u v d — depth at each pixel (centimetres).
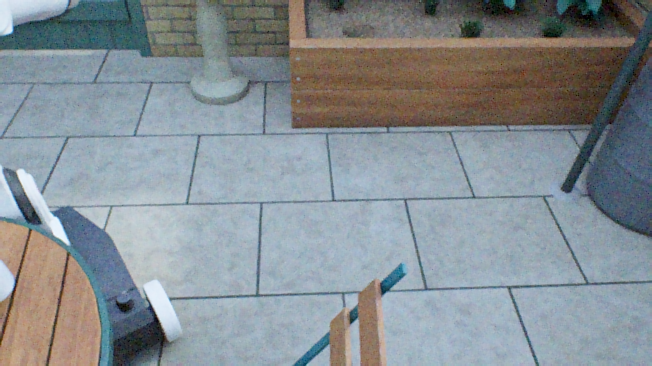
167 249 192.1
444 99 240.0
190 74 278.1
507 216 209.9
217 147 235.3
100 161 225.9
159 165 225.2
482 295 181.8
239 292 179.7
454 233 202.4
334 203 212.1
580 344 169.4
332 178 223.0
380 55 221.3
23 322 87.8
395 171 227.4
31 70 275.8
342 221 205.0
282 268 187.7
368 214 208.2
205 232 198.6
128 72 277.7
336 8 252.0
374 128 249.1
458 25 231.7
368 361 81.1
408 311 176.2
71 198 209.3
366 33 245.1
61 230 155.9
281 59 292.1
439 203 214.0
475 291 182.9
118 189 213.8
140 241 194.5
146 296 163.7
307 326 170.8
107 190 213.2
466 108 244.6
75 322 88.1
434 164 231.6
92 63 282.8
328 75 226.8
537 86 238.1
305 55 219.0
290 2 245.9
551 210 213.4
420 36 236.2
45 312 89.3
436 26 243.9
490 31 242.0
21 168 221.0
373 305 85.9
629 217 201.5
